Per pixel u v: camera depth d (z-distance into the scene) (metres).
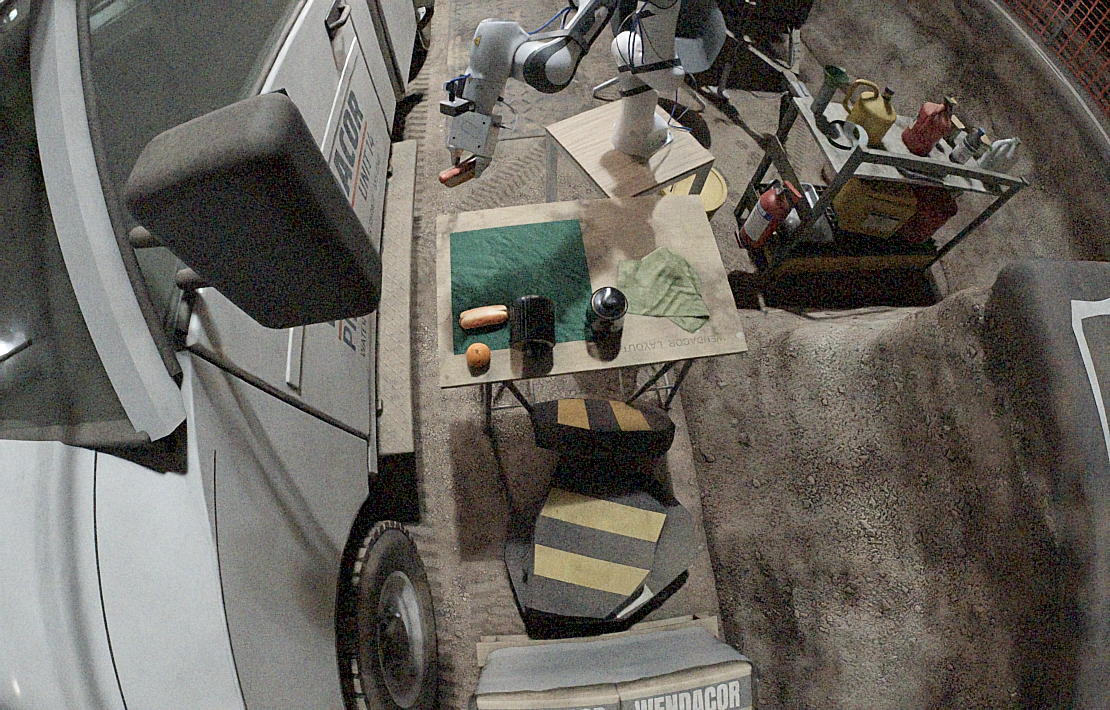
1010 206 1.782
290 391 0.830
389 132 1.732
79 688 0.318
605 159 1.396
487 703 1.007
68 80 0.293
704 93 2.619
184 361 0.527
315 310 0.509
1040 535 0.597
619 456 1.434
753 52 2.096
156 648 0.399
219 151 0.274
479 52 0.743
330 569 0.867
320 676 0.688
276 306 0.482
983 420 0.806
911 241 1.939
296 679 0.607
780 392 1.546
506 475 1.807
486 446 1.846
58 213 0.335
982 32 1.577
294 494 0.788
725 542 1.644
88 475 0.438
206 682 0.423
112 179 0.401
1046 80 1.256
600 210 1.282
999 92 1.648
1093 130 1.063
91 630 0.362
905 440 1.076
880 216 1.757
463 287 1.189
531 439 1.859
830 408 1.358
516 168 2.337
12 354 0.377
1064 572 0.509
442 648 1.558
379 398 1.463
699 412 1.829
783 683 1.327
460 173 0.915
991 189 1.433
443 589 1.643
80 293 0.378
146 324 0.472
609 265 1.220
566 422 1.473
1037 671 0.505
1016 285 0.682
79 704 0.307
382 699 0.911
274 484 0.722
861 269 2.067
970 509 0.829
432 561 1.680
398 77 1.791
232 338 0.641
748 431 1.646
